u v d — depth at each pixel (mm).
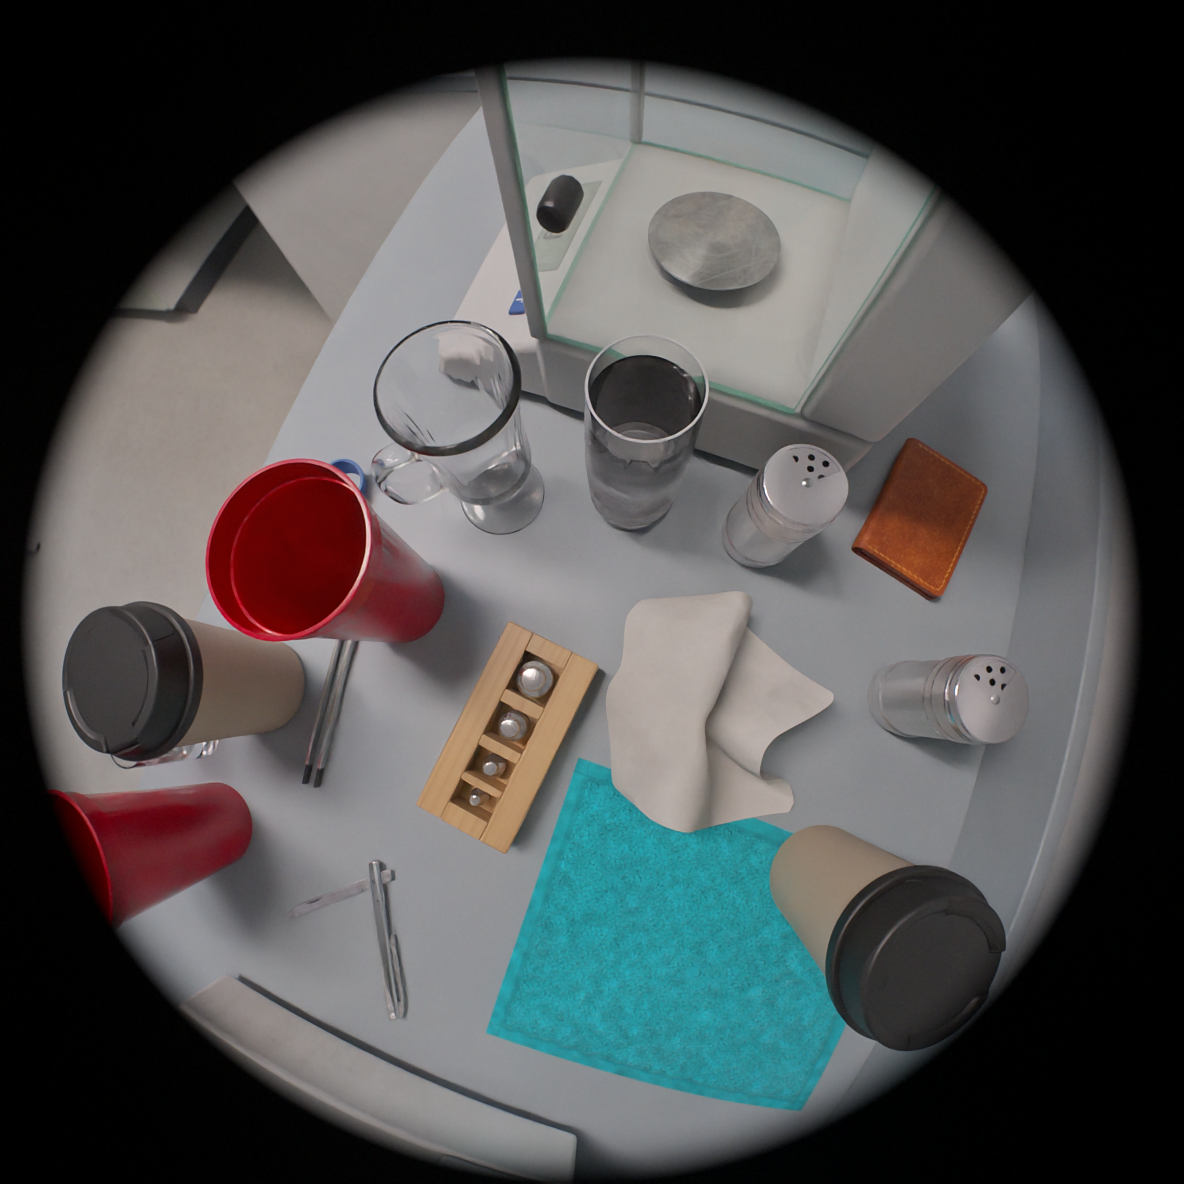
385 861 345
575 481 379
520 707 327
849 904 215
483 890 340
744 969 320
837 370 237
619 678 330
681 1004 318
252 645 316
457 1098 300
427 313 407
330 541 313
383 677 364
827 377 246
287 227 859
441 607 364
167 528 1373
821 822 335
